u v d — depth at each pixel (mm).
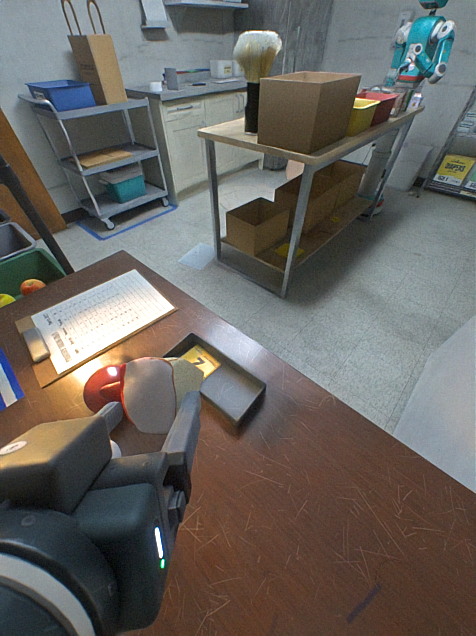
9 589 57
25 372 500
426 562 314
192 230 2326
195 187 2775
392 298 1701
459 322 1554
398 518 343
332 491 364
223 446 406
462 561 315
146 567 79
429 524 339
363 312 1618
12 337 559
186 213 2552
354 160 3220
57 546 67
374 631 278
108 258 756
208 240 2209
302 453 398
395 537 330
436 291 1743
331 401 454
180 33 2329
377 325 1544
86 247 2154
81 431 97
